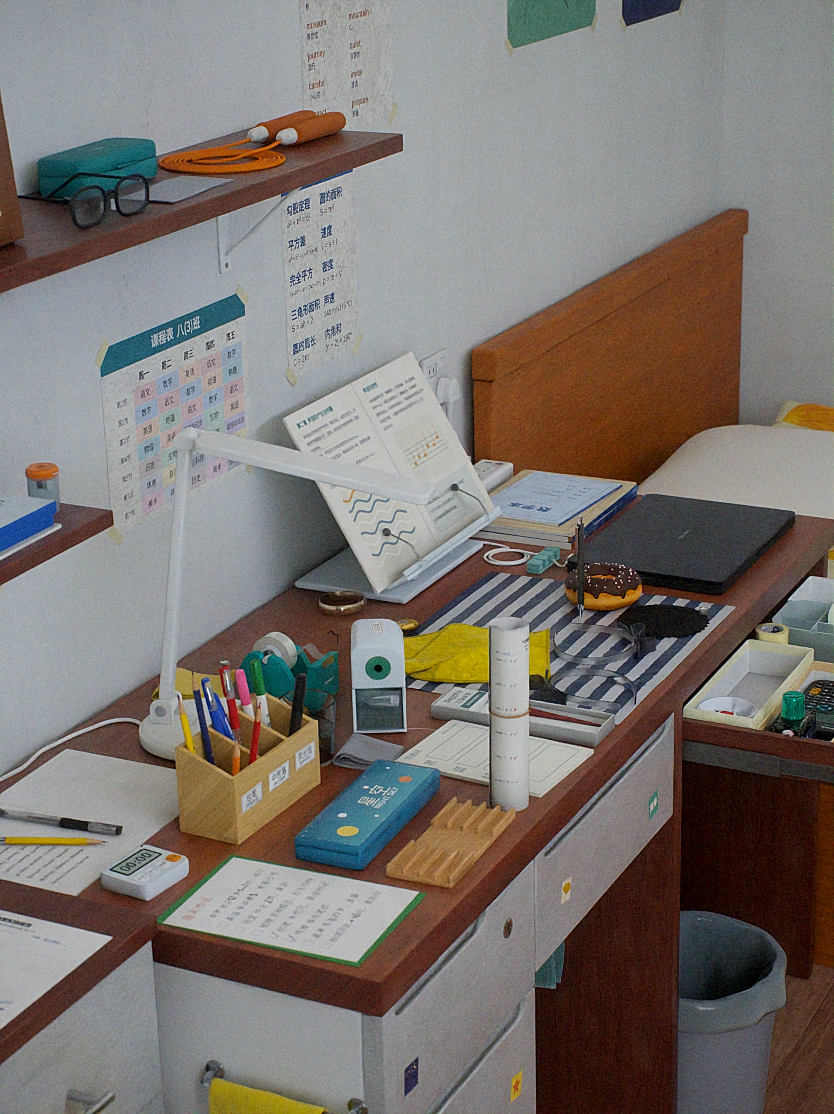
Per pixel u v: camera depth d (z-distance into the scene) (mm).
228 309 2869
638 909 2885
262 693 2472
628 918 2896
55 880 2292
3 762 2561
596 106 3873
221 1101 2192
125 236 2270
